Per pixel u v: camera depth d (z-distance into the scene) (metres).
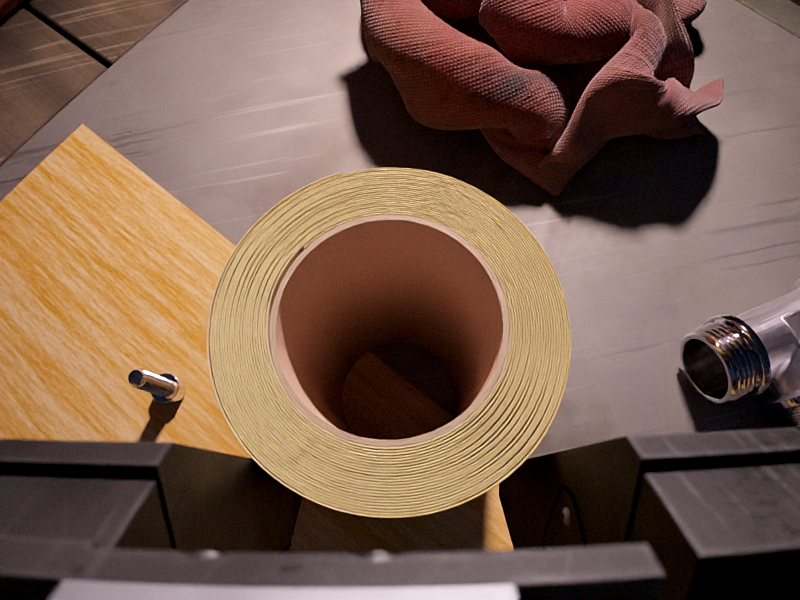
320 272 0.127
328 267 0.129
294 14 0.291
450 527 0.203
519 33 0.225
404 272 0.147
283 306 0.115
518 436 0.102
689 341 0.210
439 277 0.141
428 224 0.116
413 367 0.225
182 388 0.219
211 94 0.274
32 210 0.253
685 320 0.229
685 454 0.061
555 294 0.111
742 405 0.216
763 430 0.065
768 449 0.061
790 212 0.245
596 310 0.231
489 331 0.126
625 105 0.218
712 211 0.246
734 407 0.216
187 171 0.259
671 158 0.255
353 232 0.119
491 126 0.233
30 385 0.225
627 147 0.258
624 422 0.216
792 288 0.220
